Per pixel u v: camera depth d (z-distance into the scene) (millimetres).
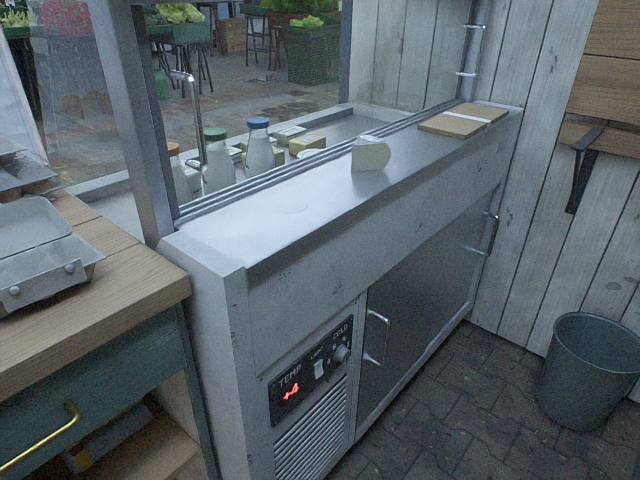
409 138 1051
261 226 677
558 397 1333
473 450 1299
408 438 1329
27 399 499
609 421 1388
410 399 1451
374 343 1049
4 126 1079
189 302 662
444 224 1120
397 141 1031
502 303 1613
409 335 1234
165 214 644
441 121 1128
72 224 715
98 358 553
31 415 510
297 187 802
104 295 559
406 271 1041
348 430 1132
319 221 693
